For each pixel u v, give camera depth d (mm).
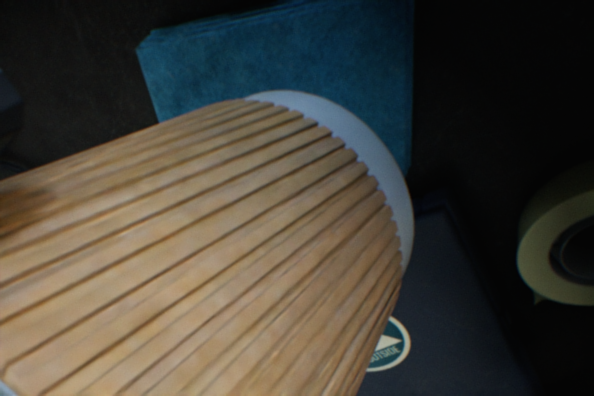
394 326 258
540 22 167
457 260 218
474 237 231
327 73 188
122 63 227
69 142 270
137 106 240
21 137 279
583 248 216
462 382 271
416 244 220
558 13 164
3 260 69
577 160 193
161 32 205
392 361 277
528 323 255
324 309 92
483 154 203
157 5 204
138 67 226
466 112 194
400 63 177
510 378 257
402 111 189
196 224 84
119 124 251
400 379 286
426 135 205
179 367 68
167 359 69
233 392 74
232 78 201
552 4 163
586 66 172
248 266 84
